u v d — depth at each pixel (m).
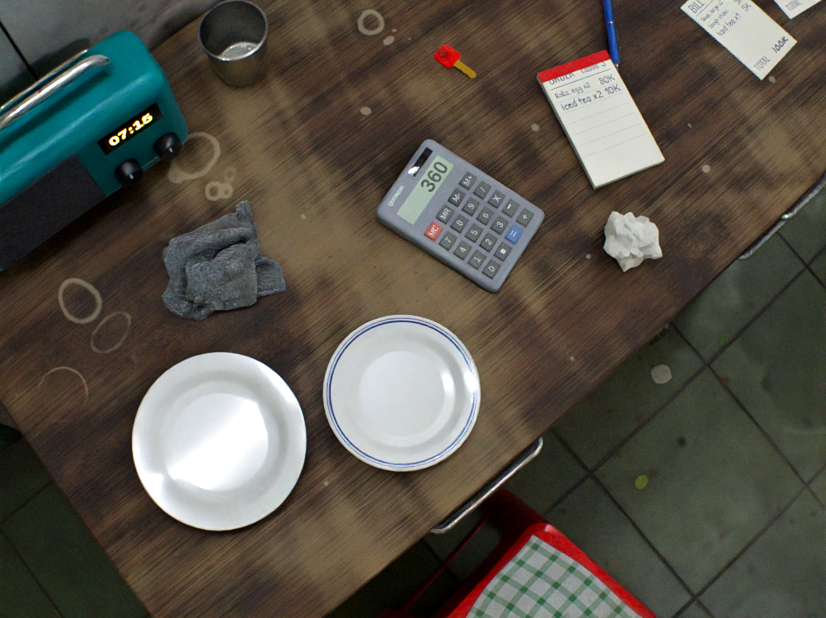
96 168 0.887
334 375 0.913
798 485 1.652
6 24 0.815
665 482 1.655
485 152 0.987
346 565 0.883
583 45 1.021
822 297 1.743
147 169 0.981
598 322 0.943
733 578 1.611
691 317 1.732
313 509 0.896
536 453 1.021
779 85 1.013
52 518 1.631
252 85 1.006
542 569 1.190
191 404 0.913
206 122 0.995
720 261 0.960
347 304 0.946
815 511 1.640
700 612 1.596
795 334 1.724
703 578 1.612
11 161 0.817
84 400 0.920
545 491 1.651
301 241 0.962
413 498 0.899
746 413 1.689
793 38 1.030
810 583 1.606
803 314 1.734
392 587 1.609
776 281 1.750
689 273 0.956
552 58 1.016
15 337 0.935
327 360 0.932
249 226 0.962
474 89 1.006
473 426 0.917
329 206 0.971
